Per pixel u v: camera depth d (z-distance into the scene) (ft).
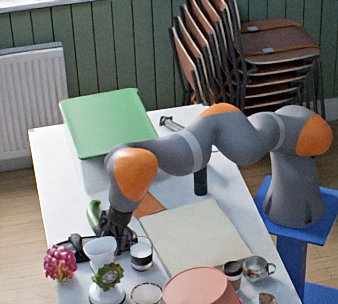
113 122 11.544
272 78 13.985
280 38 14.286
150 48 15.229
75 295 9.818
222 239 10.428
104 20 14.723
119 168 8.863
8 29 14.346
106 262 9.428
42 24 14.460
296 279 12.084
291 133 10.412
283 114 10.855
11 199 15.061
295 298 9.796
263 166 15.835
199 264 10.084
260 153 9.739
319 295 13.181
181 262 10.113
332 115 16.939
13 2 14.110
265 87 14.119
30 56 14.365
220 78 13.483
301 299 12.539
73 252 10.280
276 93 14.027
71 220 10.863
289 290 9.898
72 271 9.910
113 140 11.219
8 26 14.318
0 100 14.643
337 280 13.499
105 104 11.887
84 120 11.581
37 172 11.642
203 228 10.589
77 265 10.214
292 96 14.288
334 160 15.976
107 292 9.695
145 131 11.379
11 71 14.418
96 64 15.121
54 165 11.767
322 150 10.781
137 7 14.758
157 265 10.227
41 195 11.253
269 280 10.029
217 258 10.167
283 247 11.861
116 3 14.614
